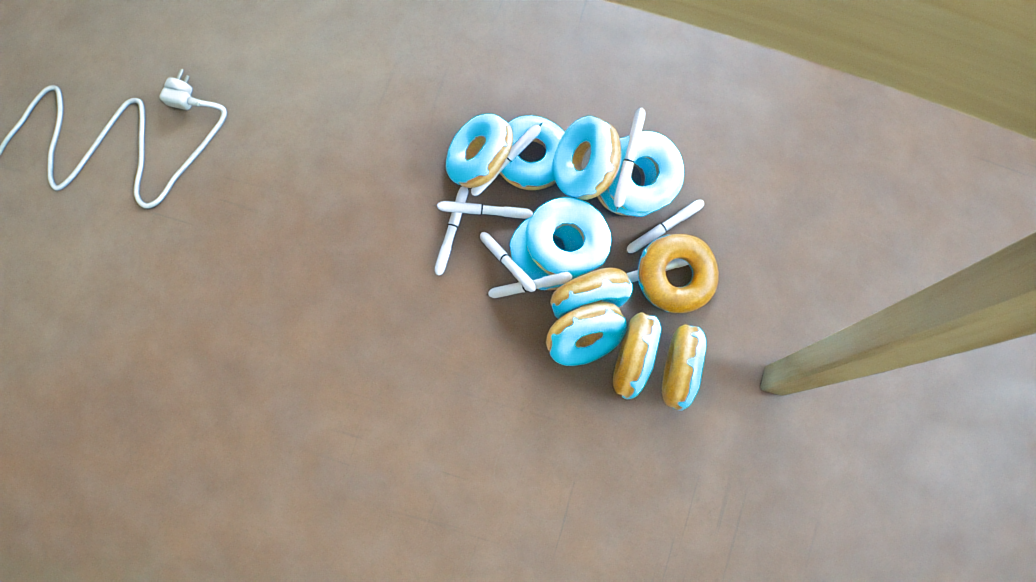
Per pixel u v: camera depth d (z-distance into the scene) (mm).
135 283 941
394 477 888
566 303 846
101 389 911
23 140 987
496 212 940
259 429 901
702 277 899
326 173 970
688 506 878
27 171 977
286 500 882
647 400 905
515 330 925
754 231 949
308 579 862
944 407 899
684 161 970
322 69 1002
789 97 989
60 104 992
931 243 945
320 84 997
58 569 863
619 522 875
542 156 972
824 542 866
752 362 914
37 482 886
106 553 868
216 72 1004
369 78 998
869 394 904
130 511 879
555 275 869
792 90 992
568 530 873
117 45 1017
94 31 1023
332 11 1022
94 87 1003
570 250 911
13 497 881
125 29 1022
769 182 963
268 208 960
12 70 1012
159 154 979
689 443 894
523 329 925
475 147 946
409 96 992
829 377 729
